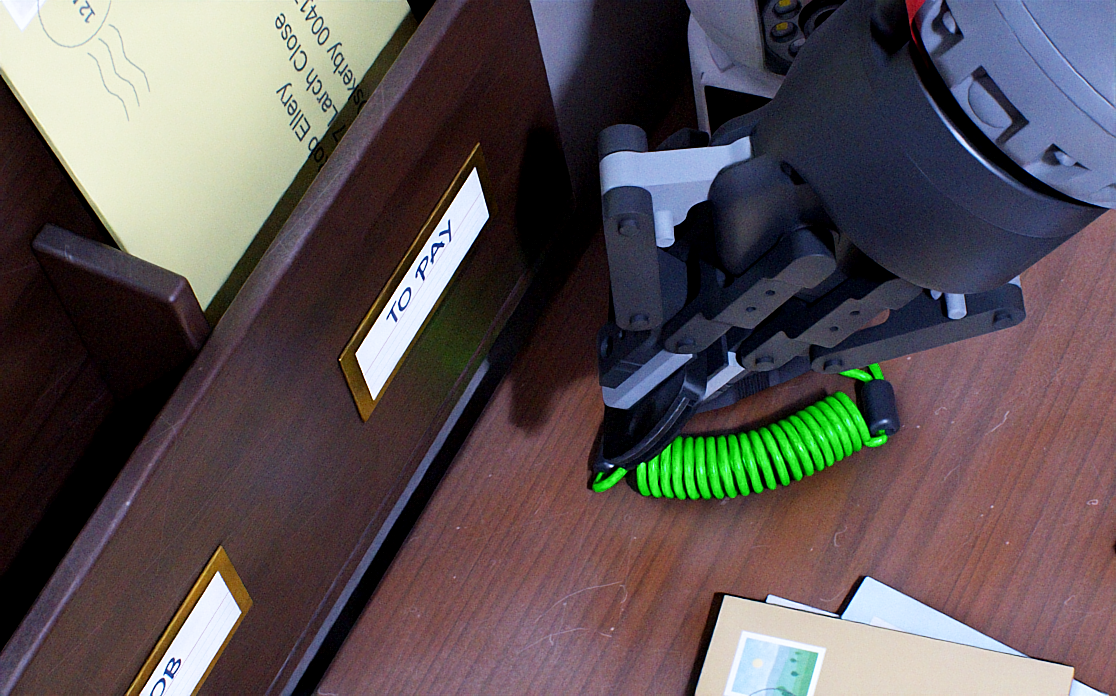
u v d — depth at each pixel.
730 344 0.634
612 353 0.641
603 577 0.753
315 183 0.566
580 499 0.769
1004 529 0.742
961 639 0.718
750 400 0.780
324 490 0.611
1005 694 0.703
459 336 0.654
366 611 0.759
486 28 0.605
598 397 0.789
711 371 0.637
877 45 0.522
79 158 0.531
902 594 0.729
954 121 0.509
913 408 0.770
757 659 0.721
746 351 0.627
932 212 0.524
